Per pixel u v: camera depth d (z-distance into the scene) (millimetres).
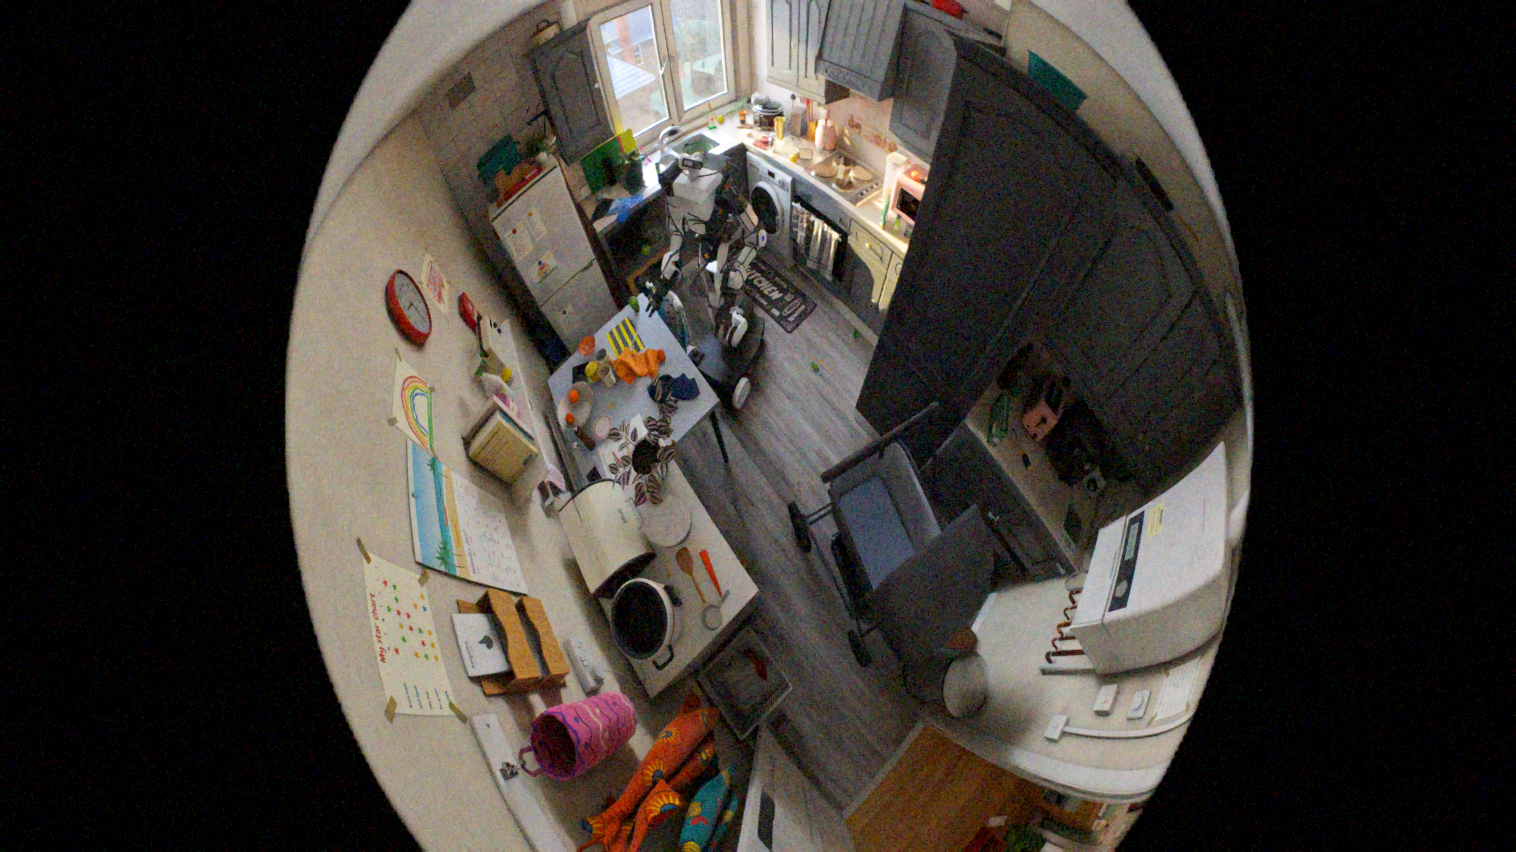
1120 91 402
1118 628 512
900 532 1567
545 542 1038
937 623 945
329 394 191
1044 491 1310
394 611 253
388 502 343
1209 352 329
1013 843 983
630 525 1204
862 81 1545
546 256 1882
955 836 1244
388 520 326
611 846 340
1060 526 1232
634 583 1032
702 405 1730
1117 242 637
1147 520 558
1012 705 1010
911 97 1498
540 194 1601
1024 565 1532
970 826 1254
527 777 347
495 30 781
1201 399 417
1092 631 626
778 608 2009
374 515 285
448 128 1100
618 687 909
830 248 2437
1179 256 382
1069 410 1284
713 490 2322
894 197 1999
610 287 3036
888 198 1886
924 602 945
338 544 151
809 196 2344
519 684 472
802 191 2377
